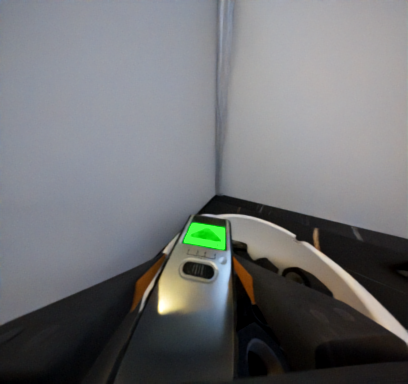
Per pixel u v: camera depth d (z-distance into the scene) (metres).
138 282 0.054
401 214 0.229
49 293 0.108
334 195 0.264
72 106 0.077
